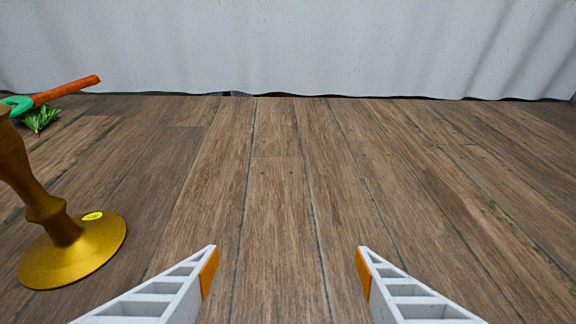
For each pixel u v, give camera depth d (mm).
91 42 504
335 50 561
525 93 665
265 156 385
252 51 539
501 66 603
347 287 222
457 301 216
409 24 531
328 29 526
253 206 298
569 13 552
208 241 255
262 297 212
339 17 519
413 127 494
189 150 389
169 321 81
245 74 576
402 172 369
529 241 274
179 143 404
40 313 192
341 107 559
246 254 245
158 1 478
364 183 343
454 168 384
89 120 453
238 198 308
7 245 238
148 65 551
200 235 260
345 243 261
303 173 355
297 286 221
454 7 526
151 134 423
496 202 324
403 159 397
